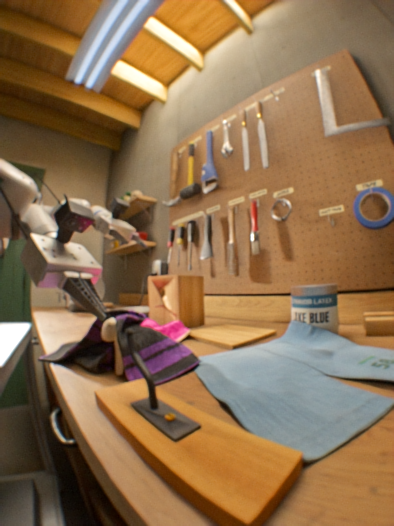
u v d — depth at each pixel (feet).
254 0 2.558
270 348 1.233
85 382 0.803
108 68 2.765
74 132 5.357
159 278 2.263
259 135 2.417
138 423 0.473
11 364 1.221
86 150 6.297
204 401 0.707
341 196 1.868
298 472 0.316
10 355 1.214
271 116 2.475
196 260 3.234
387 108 1.558
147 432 0.437
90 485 1.624
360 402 0.537
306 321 1.367
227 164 2.955
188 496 0.277
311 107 2.088
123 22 2.037
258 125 2.440
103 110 4.763
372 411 0.469
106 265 6.142
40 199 2.498
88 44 2.247
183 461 0.340
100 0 2.014
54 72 3.660
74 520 1.460
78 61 2.495
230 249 2.548
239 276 2.664
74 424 0.546
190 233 3.123
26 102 4.238
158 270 3.774
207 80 3.618
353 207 1.783
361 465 0.298
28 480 1.422
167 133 4.398
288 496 0.268
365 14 1.520
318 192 2.037
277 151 2.400
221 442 0.403
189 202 3.470
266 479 0.278
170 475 0.317
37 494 1.386
